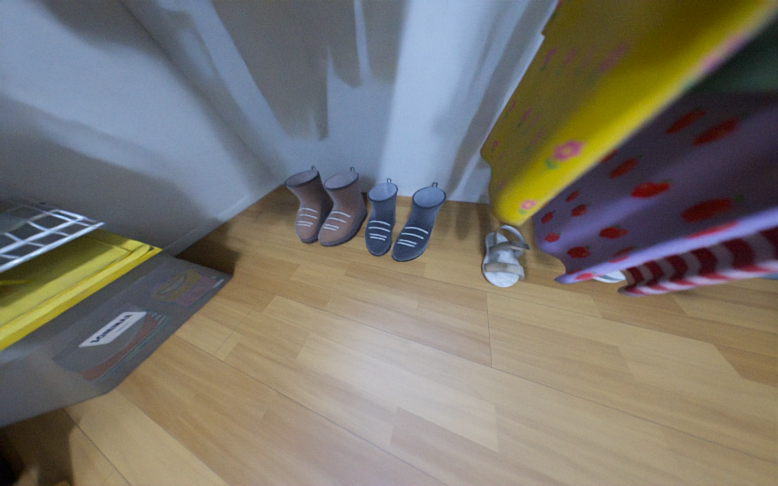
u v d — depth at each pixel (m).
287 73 0.457
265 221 0.734
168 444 0.289
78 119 0.404
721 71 0.095
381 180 0.736
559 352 0.328
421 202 0.503
